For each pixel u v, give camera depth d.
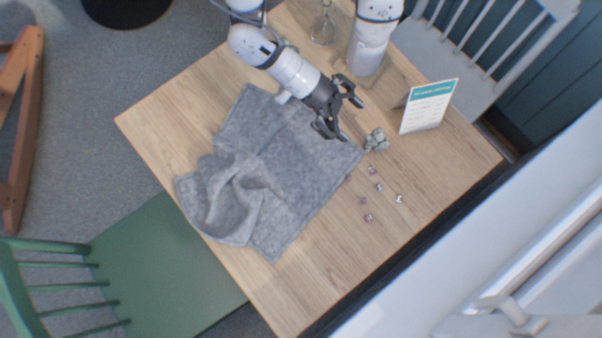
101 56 2.129
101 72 2.107
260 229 1.173
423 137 1.247
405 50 1.637
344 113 1.264
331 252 1.163
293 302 1.130
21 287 1.056
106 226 1.920
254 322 1.823
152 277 1.422
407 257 1.822
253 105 1.264
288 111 1.241
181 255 1.440
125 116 1.257
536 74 1.657
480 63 1.865
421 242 1.911
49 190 1.959
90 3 2.191
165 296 1.407
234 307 1.400
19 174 1.887
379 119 1.260
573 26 1.409
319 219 1.186
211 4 2.207
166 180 1.210
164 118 1.256
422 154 1.234
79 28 2.167
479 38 1.778
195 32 2.166
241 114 1.257
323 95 1.027
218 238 1.131
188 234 1.458
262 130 1.223
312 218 1.186
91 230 1.915
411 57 1.630
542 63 1.601
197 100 1.271
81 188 1.962
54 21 2.176
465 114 1.574
